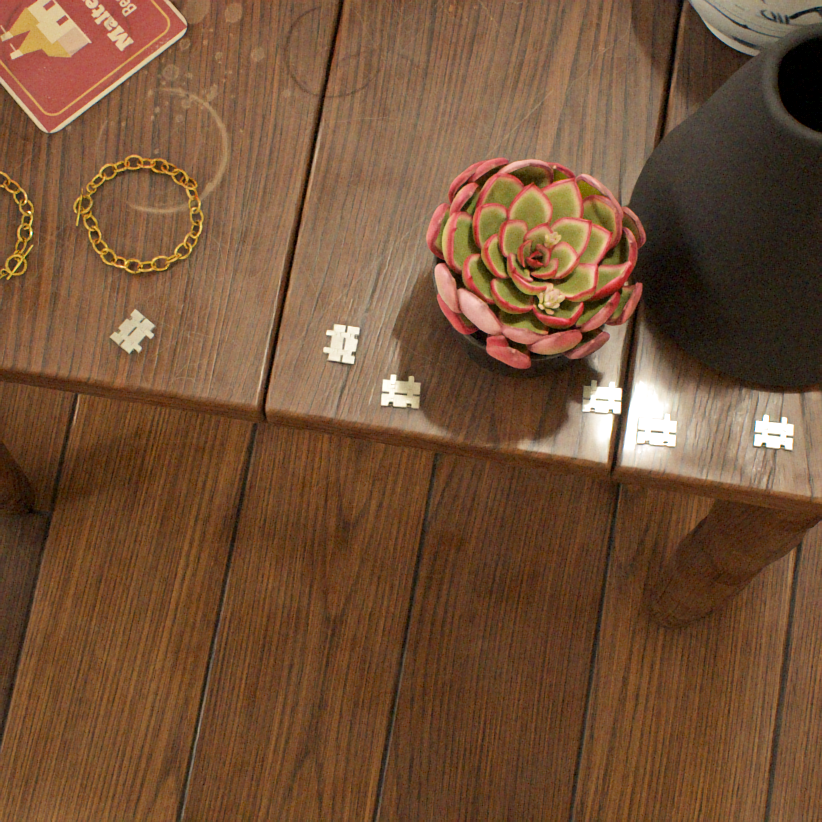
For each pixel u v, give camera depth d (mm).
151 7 969
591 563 1644
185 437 1674
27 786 1599
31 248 932
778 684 1617
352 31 967
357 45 965
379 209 943
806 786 1596
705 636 1628
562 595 1637
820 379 907
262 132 953
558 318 825
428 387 920
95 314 930
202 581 1642
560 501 1658
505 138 952
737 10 877
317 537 1651
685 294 877
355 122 954
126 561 1647
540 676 1620
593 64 961
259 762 1603
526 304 837
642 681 1618
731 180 789
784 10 864
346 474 1665
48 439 1674
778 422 912
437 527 1653
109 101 958
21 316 930
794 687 1616
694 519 1653
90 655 1626
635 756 1603
